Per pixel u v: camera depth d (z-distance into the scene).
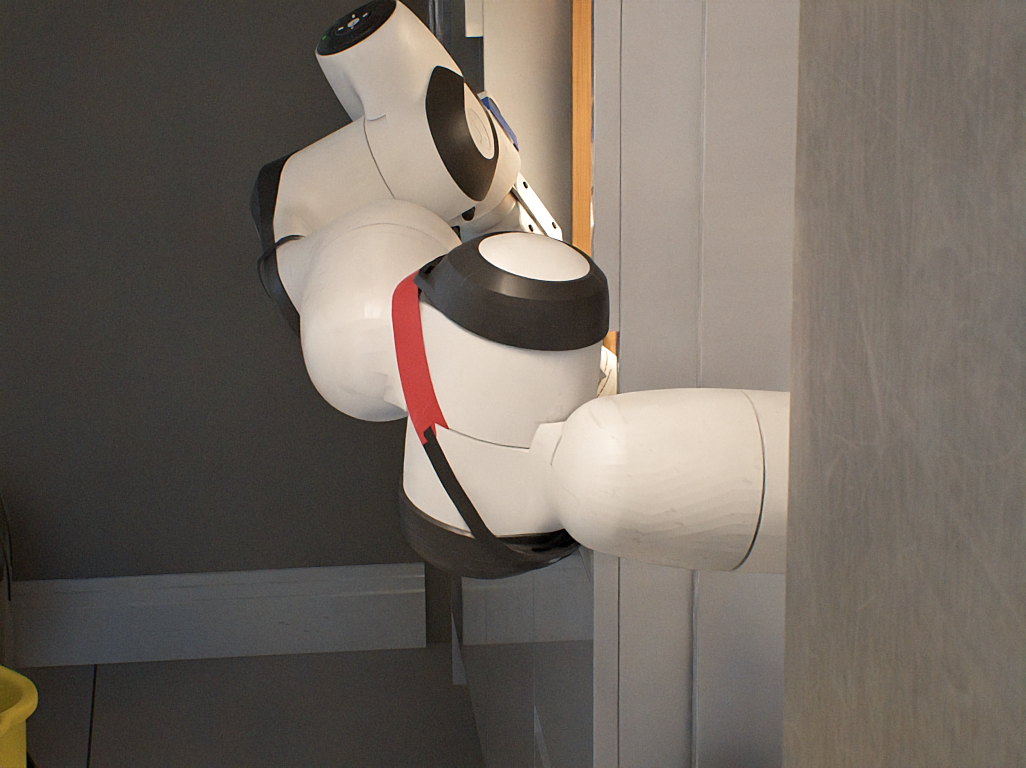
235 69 4.461
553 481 1.763
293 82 4.476
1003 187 0.744
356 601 4.730
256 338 4.595
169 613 4.703
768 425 1.755
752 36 2.009
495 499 1.791
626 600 2.159
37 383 4.582
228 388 4.616
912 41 0.835
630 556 1.763
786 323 2.076
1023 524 0.738
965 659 0.802
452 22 4.121
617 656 2.172
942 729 0.831
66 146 4.471
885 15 0.867
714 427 1.744
